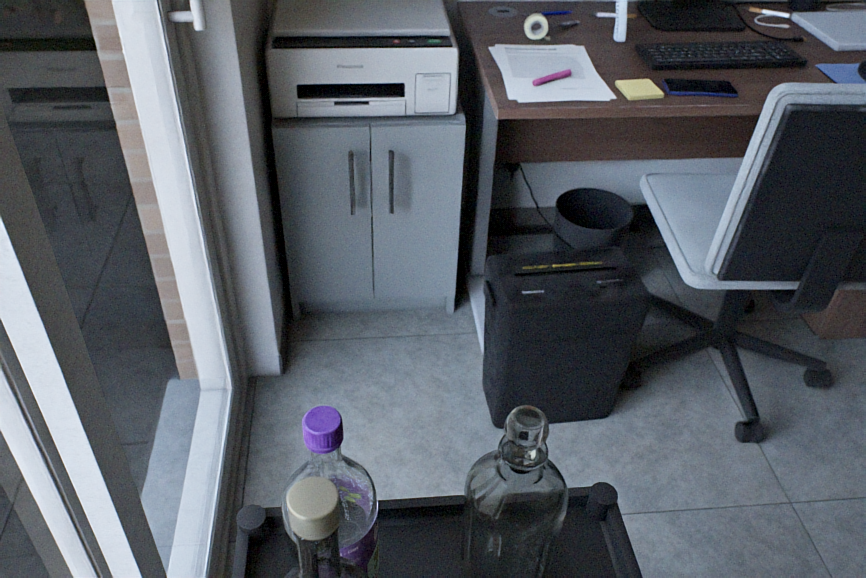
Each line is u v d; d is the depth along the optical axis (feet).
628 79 5.410
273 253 6.241
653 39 6.038
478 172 6.631
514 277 5.396
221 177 5.169
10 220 2.170
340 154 5.844
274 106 5.676
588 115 5.077
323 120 5.772
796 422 6.159
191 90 4.587
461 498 2.630
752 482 5.678
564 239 6.978
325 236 6.309
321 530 1.524
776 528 5.372
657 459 5.820
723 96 5.216
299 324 6.903
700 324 6.534
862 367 6.686
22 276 2.245
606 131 6.991
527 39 5.956
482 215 6.888
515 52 5.723
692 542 5.263
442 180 6.081
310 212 6.147
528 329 5.268
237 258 5.605
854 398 6.389
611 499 2.615
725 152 7.263
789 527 5.381
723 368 6.623
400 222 6.296
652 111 5.105
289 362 6.518
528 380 5.648
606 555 2.556
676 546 5.235
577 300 5.221
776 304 5.299
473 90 7.238
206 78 4.724
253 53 5.446
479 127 6.487
